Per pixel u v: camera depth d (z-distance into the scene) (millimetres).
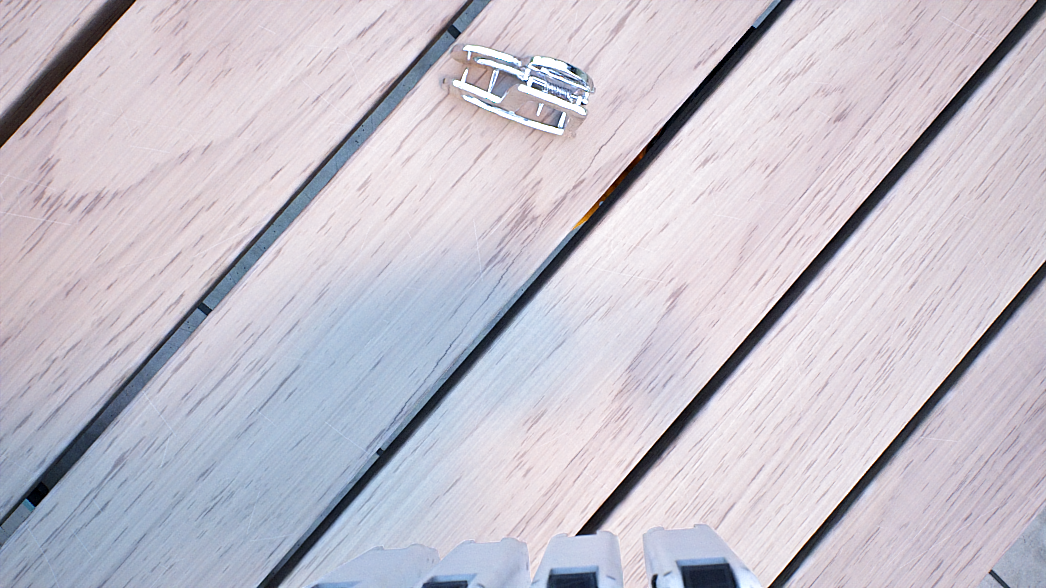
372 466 303
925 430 332
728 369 318
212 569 280
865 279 317
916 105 312
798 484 323
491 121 279
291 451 280
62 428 264
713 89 298
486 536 299
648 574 141
